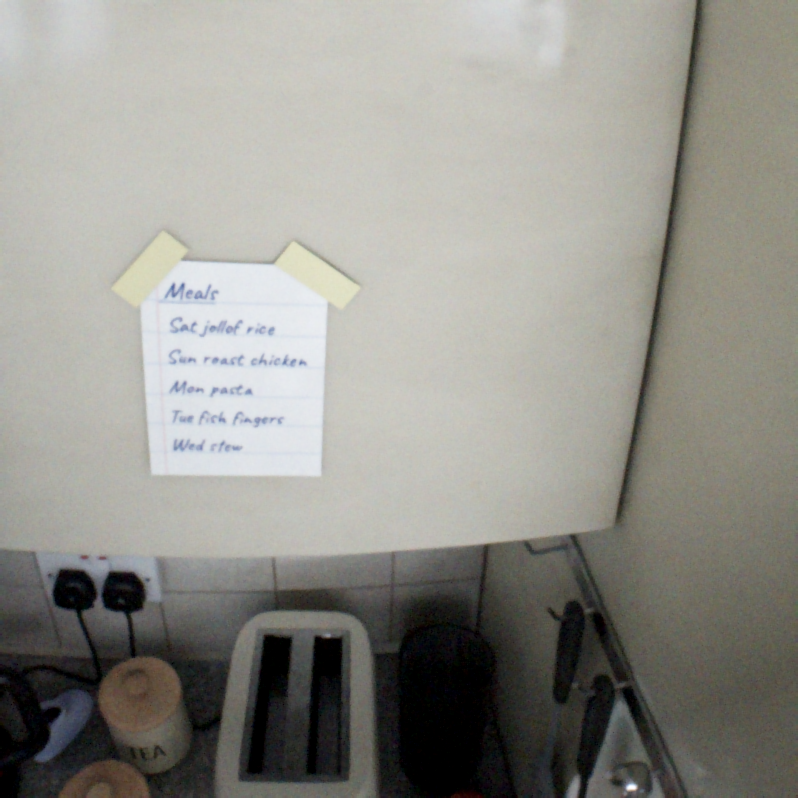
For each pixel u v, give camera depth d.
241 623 0.842
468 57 0.395
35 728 0.616
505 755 0.734
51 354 0.390
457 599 0.889
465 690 0.755
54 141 0.366
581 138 0.417
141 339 0.397
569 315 0.441
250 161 0.387
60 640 0.806
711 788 0.326
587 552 0.543
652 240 0.439
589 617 0.526
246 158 0.386
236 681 0.650
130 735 0.640
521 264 0.427
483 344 0.435
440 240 0.415
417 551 0.858
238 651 0.687
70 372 0.394
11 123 0.360
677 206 0.435
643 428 0.463
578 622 0.495
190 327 0.399
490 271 0.425
